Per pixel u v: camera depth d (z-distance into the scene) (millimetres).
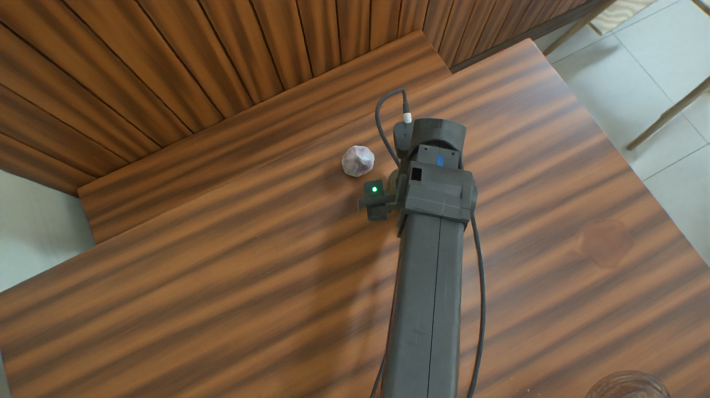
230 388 583
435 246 320
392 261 637
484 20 1292
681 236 647
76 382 587
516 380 585
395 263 636
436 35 1226
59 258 878
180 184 989
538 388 581
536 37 1628
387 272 632
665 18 1677
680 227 1410
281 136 1026
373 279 629
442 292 298
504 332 604
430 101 723
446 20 1177
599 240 645
